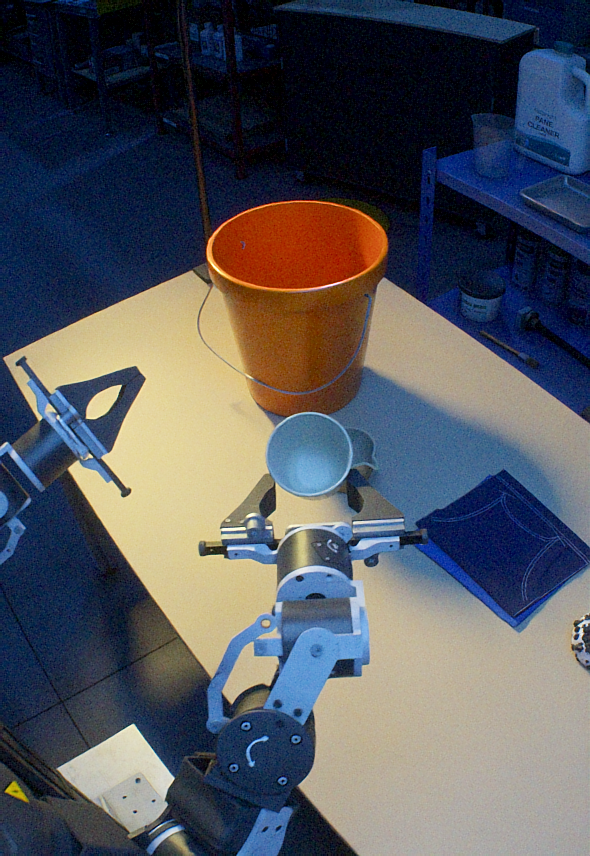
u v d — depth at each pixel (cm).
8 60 585.8
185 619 92.4
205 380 124.8
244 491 107.4
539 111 136.3
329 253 117.2
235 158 328.2
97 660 164.0
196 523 103.5
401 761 77.5
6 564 183.9
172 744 148.7
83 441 71.1
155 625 171.2
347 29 253.5
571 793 72.2
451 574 95.3
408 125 270.0
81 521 163.7
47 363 130.2
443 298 172.5
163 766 100.5
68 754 145.8
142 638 168.5
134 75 375.6
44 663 162.9
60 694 156.9
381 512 58.7
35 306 268.0
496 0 492.3
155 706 155.6
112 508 105.8
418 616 91.6
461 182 137.7
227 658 45.6
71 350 132.5
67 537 190.4
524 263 168.9
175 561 99.0
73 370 128.4
